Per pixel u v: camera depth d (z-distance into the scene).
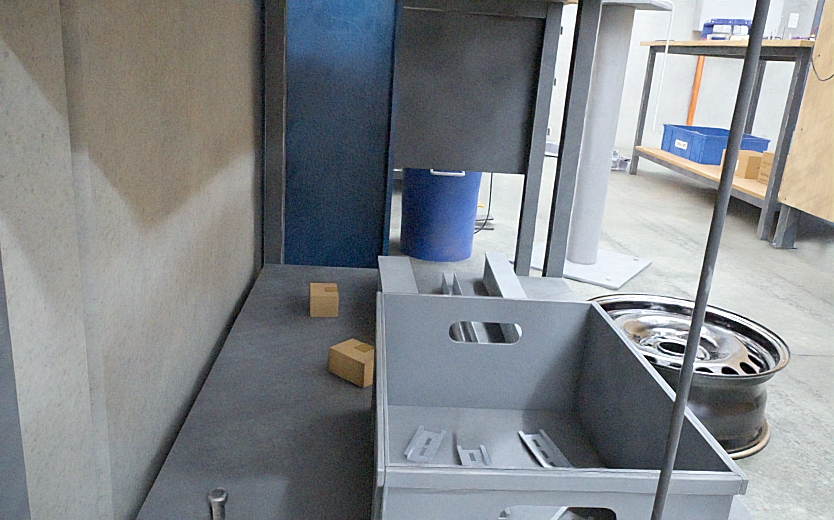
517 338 1.099
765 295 2.359
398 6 1.450
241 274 1.368
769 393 1.637
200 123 0.978
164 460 0.881
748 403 1.357
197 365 1.035
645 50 6.008
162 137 0.803
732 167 0.268
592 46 1.421
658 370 1.319
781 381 1.706
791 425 1.495
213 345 1.140
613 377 0.828
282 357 1.076
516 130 1.806
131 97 0.693
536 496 0.547
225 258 1.203
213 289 1.119
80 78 0.573
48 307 0.533
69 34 0.558
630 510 0.557
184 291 0.937
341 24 1.530
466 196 2.416
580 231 2.482
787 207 2.973
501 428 0.910
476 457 0.839
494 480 0.533
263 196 1.553
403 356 0.926
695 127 4.524
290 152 1.608
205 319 1.072
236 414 0.905
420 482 0.530
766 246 3.030
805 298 2.359
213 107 1.053
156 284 0.809
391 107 1.552
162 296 0.835
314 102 1.577
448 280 1.494
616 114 2.364
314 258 1.689
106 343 0.659
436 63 1.742
